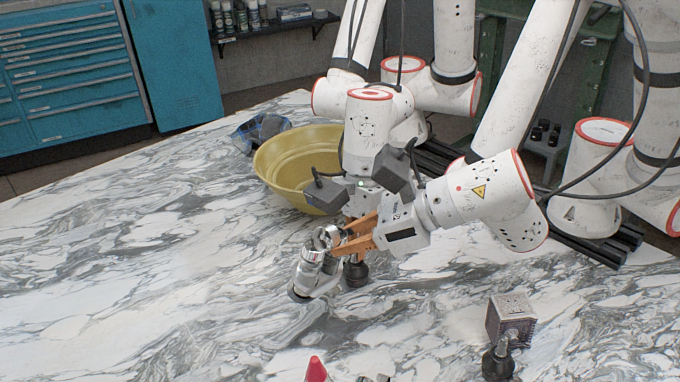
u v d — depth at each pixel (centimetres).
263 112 155.2
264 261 107.4
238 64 386.5
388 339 88.8
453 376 81.9
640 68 69.2
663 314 90.1
